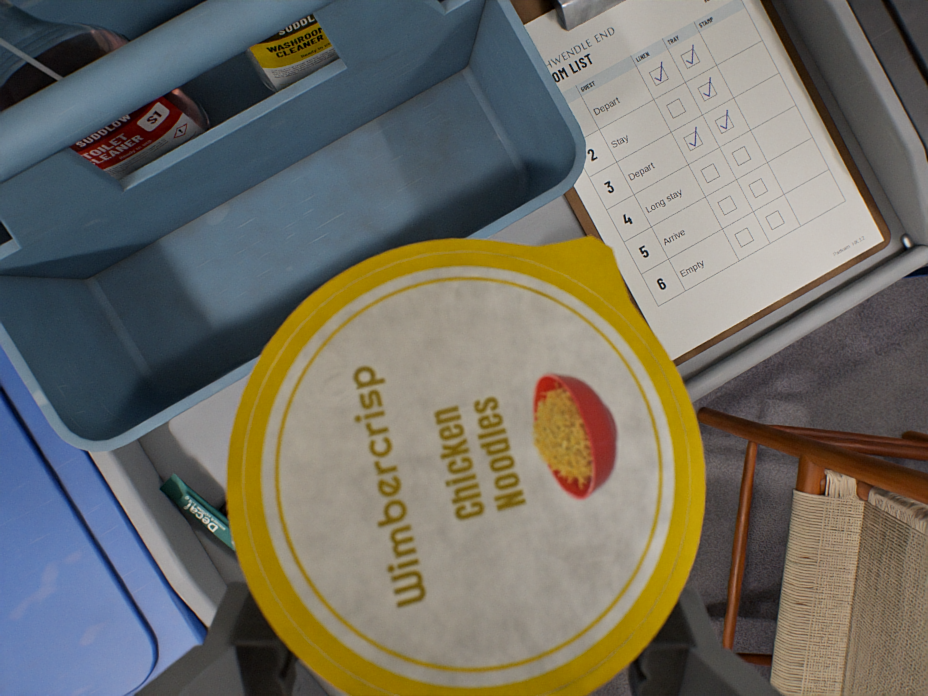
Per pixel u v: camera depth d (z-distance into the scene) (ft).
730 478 4.843
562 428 0.421
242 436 0.398
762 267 1.758
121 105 0.972
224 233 1.672
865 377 4.893
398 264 0.441
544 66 1.340
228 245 1.673
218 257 1.672
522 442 0.415
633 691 0.431
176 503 1.632
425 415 0.414
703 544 4.839
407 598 0.382
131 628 1.554
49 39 1.435
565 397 0.427
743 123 1.748
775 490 4.866
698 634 0.410
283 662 0.411
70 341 1.459
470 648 0.378
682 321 1.748
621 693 4.822
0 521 1.531
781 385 4.853
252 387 0.407
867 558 3.134
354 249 1.693
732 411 4.834
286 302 1.685
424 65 1.530
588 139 1.723
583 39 1.717
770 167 1.755
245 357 1.679
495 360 0.429
